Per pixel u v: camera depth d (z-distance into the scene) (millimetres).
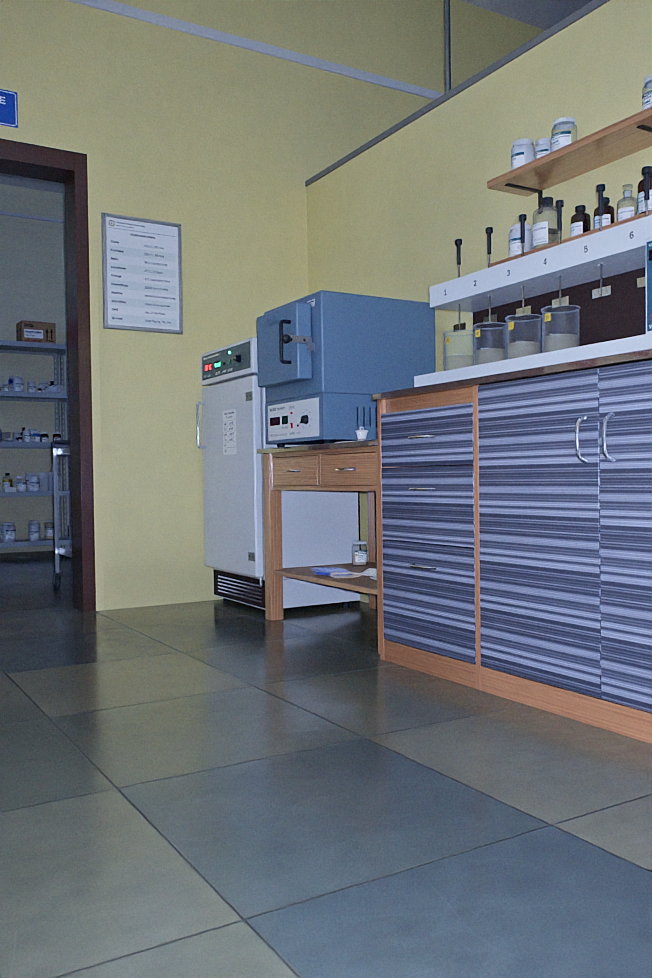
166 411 4207
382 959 1092
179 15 4220
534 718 2159
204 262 4302
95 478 4030
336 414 3324
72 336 4063
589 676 2092
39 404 7522
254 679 2619
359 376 3377
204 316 4305
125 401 4100
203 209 4296
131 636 3367
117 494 4085
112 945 1133
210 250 4318
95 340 4023
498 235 3317
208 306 4316
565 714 2167
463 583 2497
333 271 4382
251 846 1432
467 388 2493
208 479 4216
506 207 3275
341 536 4002
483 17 5226
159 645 3176
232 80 4370
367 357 3396
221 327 4353
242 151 4404
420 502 2667
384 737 2019
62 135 3935
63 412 7618
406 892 1266
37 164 3874
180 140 4230
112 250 4046
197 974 1064
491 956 1095
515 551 2306
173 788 1706
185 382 4256
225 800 1638
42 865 1372
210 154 4313
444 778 1740
